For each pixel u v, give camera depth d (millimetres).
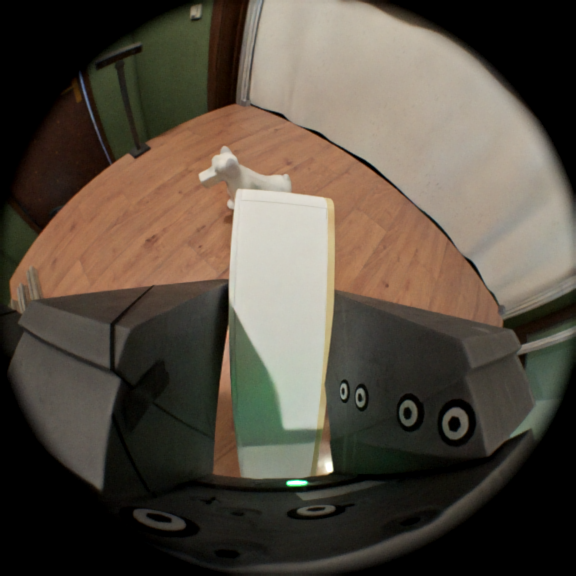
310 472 80
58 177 735
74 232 324
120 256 336
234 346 75
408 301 424
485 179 345
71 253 306
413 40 180
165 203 399
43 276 263
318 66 394
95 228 342
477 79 158
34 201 608
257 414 76
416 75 267
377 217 498
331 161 553
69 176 836
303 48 348
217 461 246
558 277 244
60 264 289
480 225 432
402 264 459
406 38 187
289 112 592
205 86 647
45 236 293
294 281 80
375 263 442
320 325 82
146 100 905
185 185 426
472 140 300
